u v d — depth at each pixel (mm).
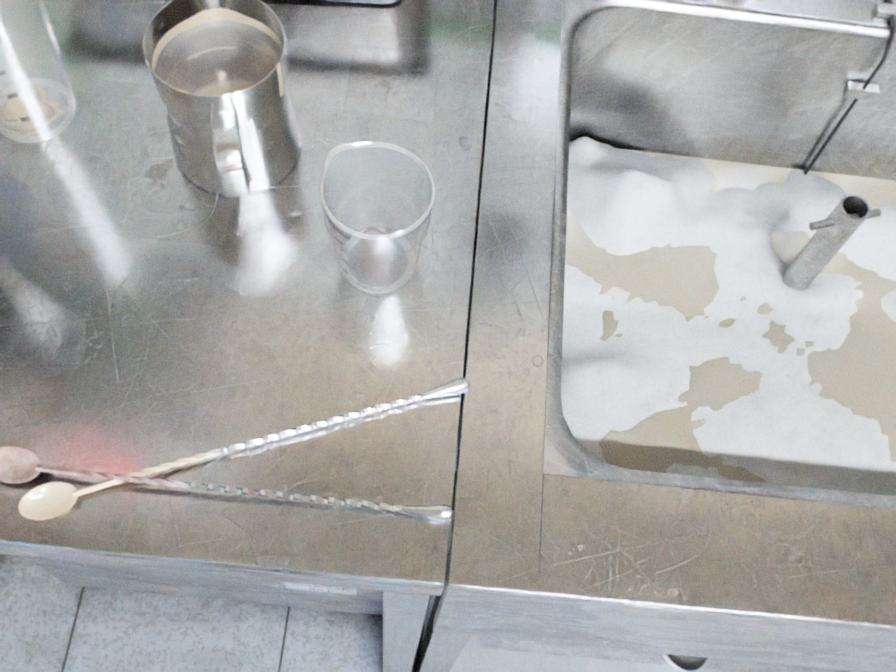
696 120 936
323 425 610
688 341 891
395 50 763
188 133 637
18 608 1307
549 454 622
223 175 601
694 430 853
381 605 1238
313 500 586
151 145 703
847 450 842
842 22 819
